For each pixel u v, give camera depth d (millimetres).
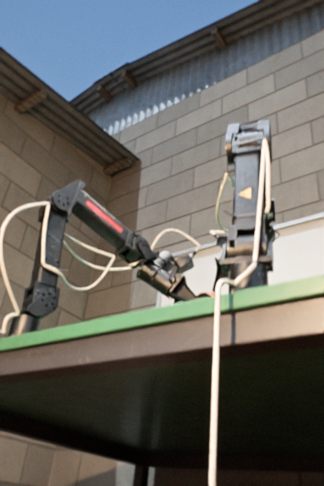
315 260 2044
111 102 4421
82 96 4487
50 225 1050
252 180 793
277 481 1747
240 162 829
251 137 856
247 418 1186
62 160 3114
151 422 1354
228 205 2645
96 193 3353
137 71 4205
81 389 1083
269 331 577
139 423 1385
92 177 3353
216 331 563
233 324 613
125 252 1217
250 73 3157
